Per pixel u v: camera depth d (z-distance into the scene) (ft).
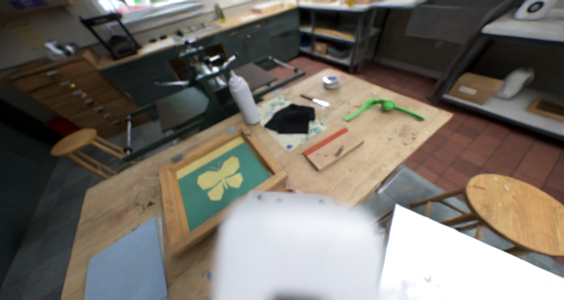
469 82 5.120
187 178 2.104
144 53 6.301
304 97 2.960
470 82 5.113
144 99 7.260
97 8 6.286
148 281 1.416
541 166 4.146
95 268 1.545
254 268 0.186
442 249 1.289
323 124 2.435
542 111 4.515
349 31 8.245
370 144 2.078
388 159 1.900
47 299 3.719
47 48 5.456
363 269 0.183
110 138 7.662
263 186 1.774
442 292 1.137
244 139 2.442
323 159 1.950
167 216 1.697
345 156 2.010
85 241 1.751
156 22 7.424
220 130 2.689
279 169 1.892
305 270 0.183
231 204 1.687
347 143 2.060
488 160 4.441
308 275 0.182
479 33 4.693
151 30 7.518
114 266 1.533
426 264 1.244
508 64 5.464
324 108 2.693
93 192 2.187
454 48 6.300
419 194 4.107
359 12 6.539
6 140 5.635
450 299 1.110
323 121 2.487
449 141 5.006
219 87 2.805
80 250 1.694
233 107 3.186
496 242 3.295
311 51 9.990
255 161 2.134
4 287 4.012
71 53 6.032
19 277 4.118
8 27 5.518
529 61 5.109
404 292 1.162
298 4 8.603
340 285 0.181
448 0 5.538
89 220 1.914
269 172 1.990
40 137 6.730
